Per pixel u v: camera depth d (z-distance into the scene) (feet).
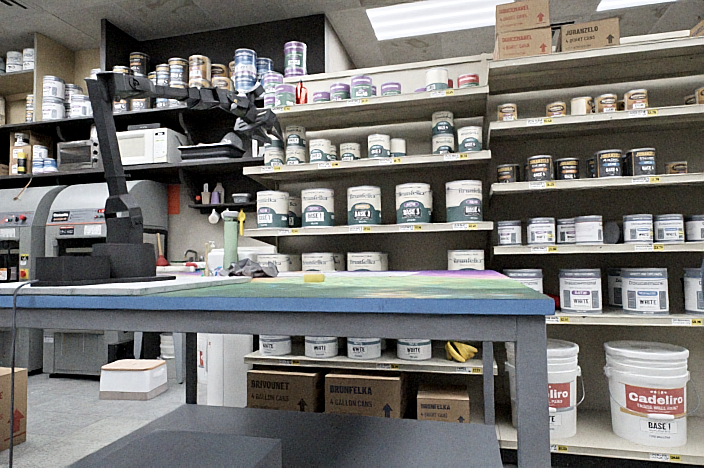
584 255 7.591
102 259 2.940
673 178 6.108
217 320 2.361
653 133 7.338
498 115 7.014
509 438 6.285
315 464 4.776
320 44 12.217
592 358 7.492
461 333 2.069
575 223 6.587
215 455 3.958
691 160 7.268
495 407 7.575
